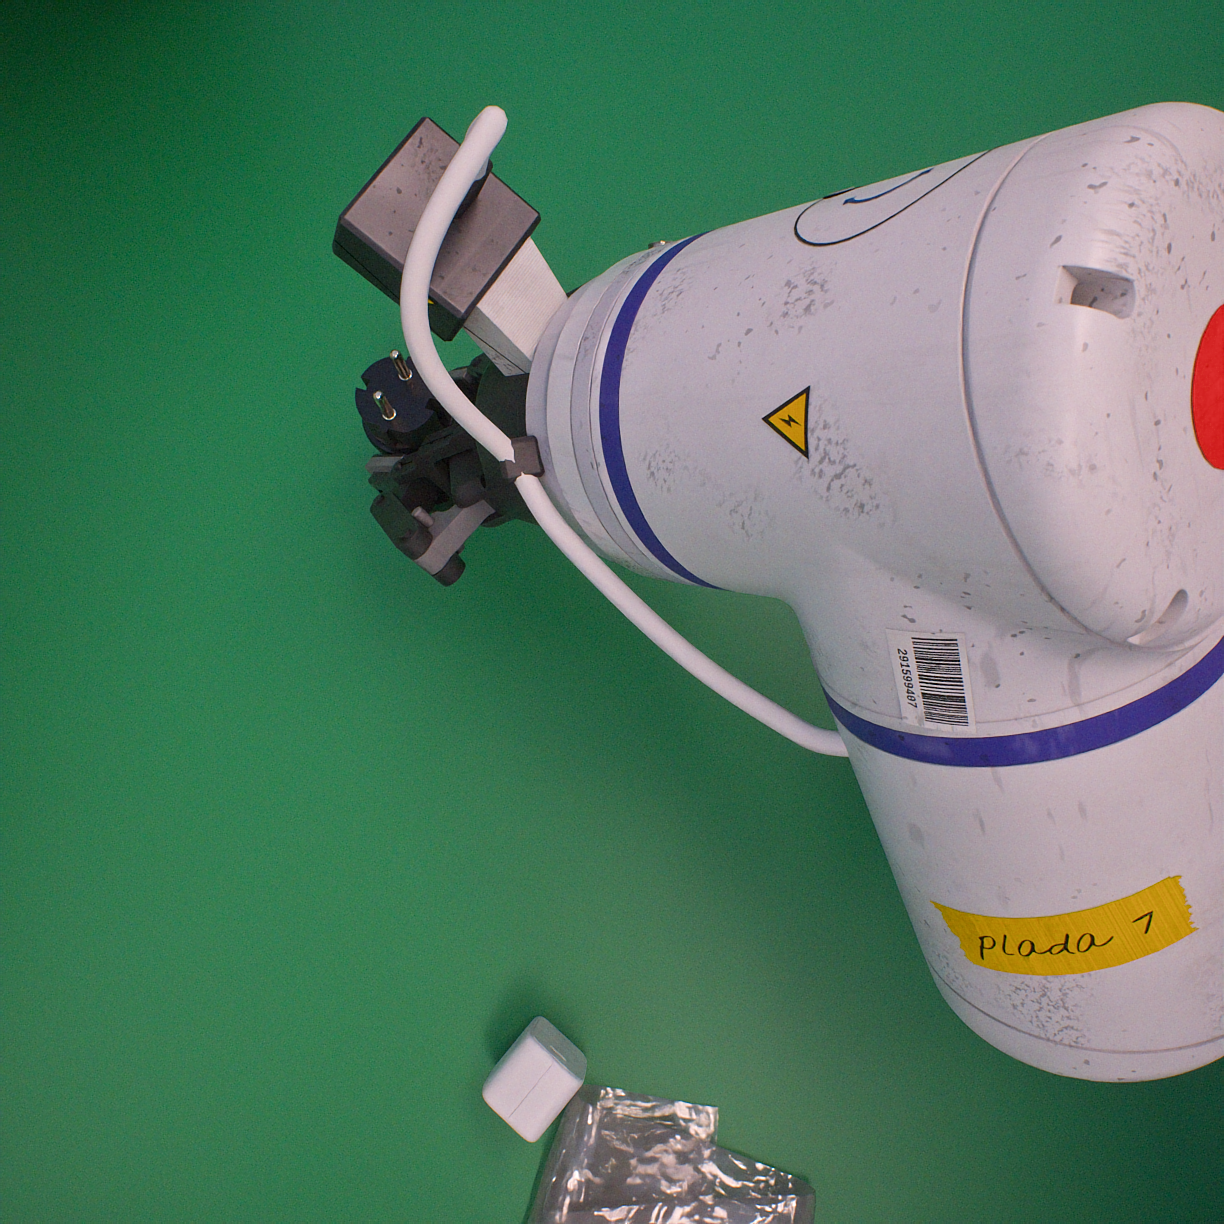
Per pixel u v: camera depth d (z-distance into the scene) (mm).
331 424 491
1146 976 233
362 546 477
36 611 472
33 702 463
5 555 479
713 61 535
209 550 478
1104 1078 255
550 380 265
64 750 458
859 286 182
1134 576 165
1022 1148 416
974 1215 411
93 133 530
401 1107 423
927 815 232
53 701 463
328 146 526
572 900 440
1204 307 166
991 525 167
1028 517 161
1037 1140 417
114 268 512
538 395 275
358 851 446
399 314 504
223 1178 418
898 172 518
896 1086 422
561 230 513
